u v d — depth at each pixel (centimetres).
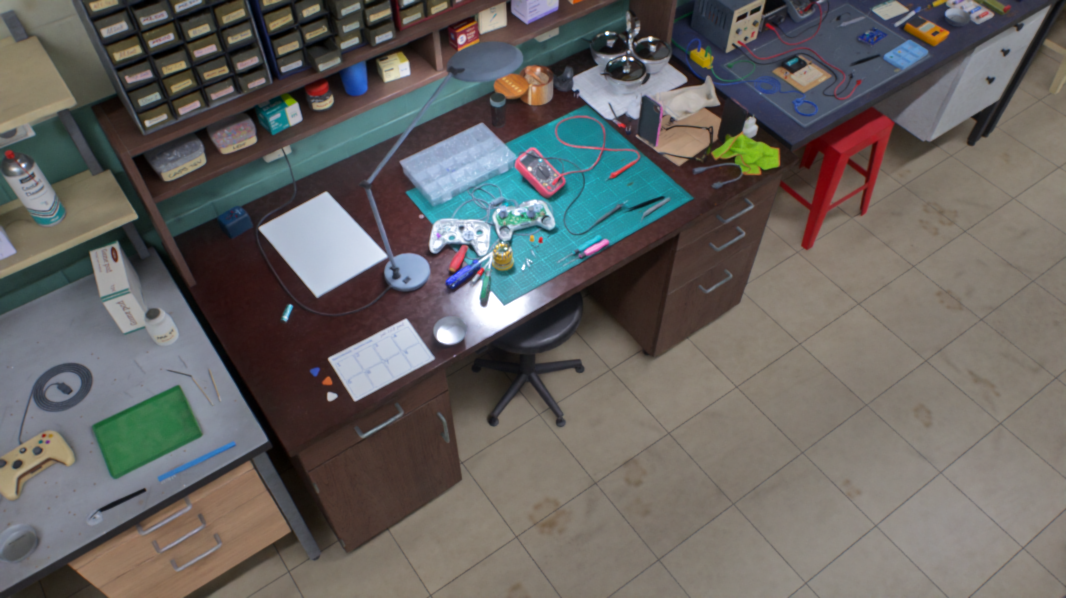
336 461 206.2
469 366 288.6
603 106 253.9
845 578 245.1
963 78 295.0
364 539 244.9
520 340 238.9
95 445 187.3
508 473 265.0
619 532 253.5
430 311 208.9
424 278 212.9
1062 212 330.3
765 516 256.4
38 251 181.2
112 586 194.8
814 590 243.1
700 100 250.2
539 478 263.9
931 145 353.0
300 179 236.2
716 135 245.9
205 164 199.4
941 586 243.7
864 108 256.3
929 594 242.3
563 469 265.8
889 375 286.1
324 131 231.0
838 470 265.4
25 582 170.5
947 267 314.0
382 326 206.2
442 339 202.9
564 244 221.4
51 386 196.3
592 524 255.0
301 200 231.4
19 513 177.9
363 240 222.1
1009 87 335.3
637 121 250.2
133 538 187.2
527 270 216.2
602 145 243.7
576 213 227.9
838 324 298.7
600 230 224.3
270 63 190.8
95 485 181.6
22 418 191.3
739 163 237.2
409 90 217.0
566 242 221.8
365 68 209.4
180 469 182.0
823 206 303.4
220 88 187.1
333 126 231.7
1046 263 315.0
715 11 263.6
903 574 245.8
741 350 292.2
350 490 220.3
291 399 194.1
